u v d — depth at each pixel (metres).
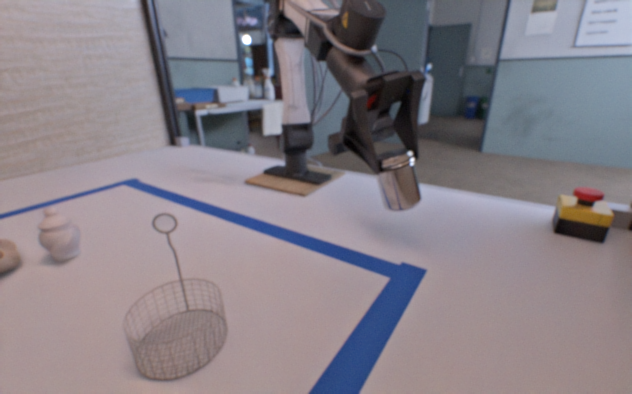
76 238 0.485
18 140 0.889
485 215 0.615
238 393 0.278
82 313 0.375
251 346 0.326
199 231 0.569
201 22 2.474
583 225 0.513
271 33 0.692
